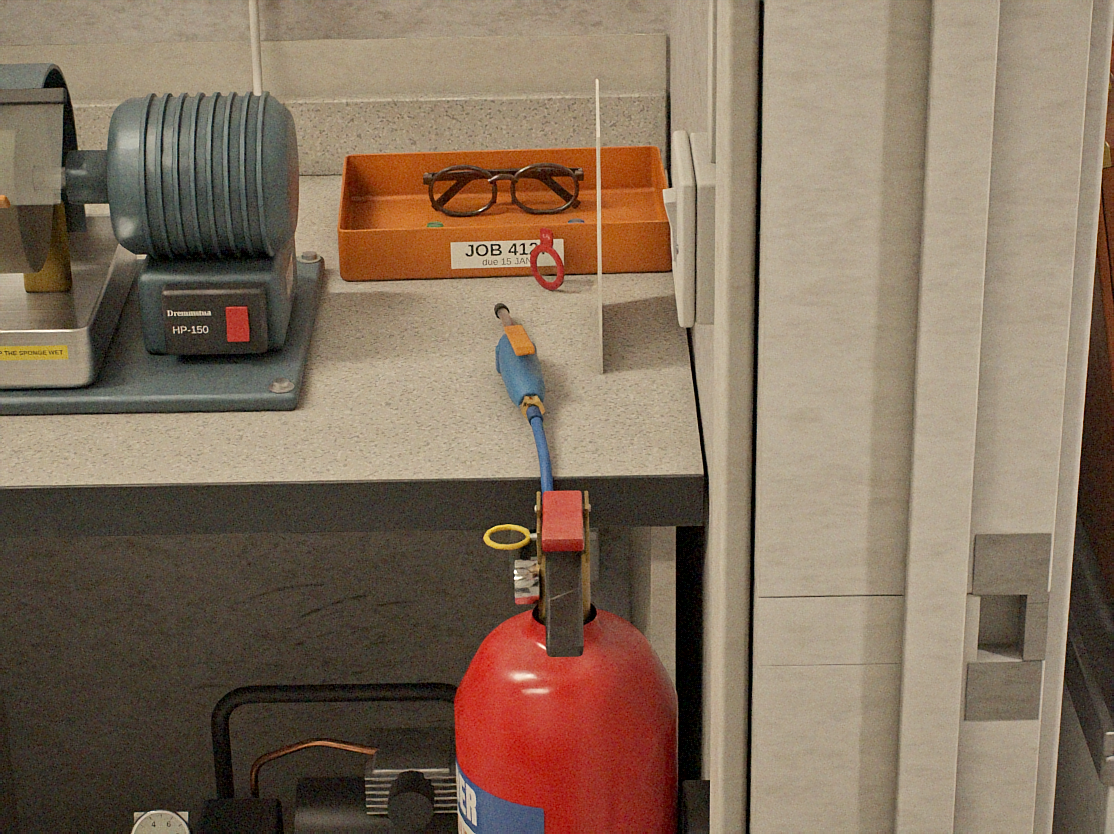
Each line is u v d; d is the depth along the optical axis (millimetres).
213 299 1902
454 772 2260
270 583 2526
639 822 1613
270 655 2561
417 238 2087
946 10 1199
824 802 1398
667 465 1796
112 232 2082
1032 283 1270
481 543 2509
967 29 1202
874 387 1293
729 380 1318
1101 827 1676
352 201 2254
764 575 1338
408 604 2537
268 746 2606
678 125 2166
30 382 1886
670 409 1877
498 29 2290
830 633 1353
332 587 2528
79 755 2609
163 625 2546
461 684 1638
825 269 1266
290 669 2568
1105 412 1602
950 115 1220
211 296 1901
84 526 1795
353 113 2302
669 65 2305
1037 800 1426
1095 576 1850
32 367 1881
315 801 2291
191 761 2613
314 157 2319
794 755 1385
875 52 1219
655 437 1836
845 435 1304
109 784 2624
